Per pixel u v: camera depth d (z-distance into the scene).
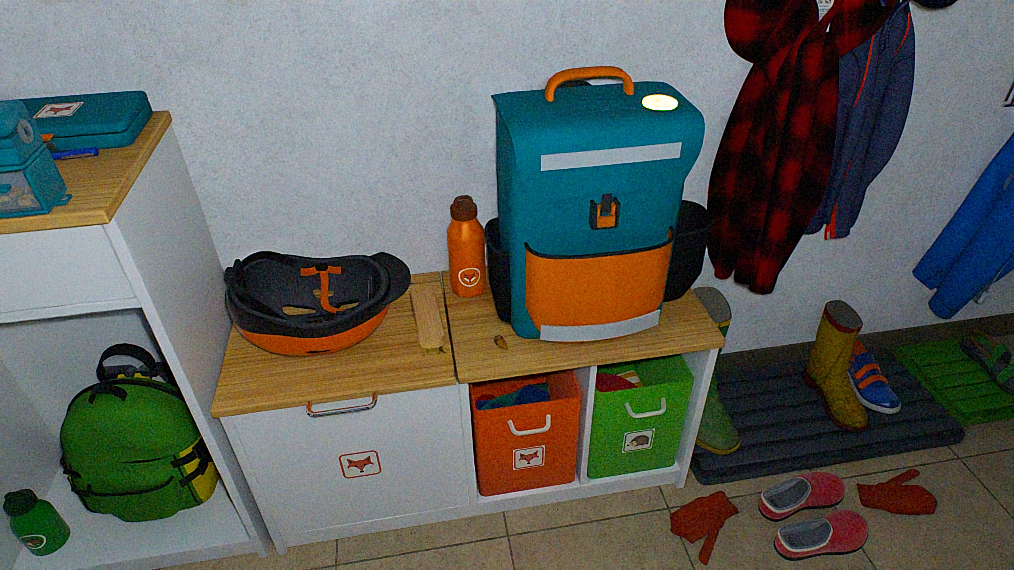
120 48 0.916
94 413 1.066
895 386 1.489
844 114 1.104
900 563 1.188
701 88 1.111
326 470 1.100
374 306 0.986
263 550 1.202
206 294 1.050
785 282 1.429
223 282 1.147
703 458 1.335
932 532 1.237
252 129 1.018
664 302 1.150
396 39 0.974
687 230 1.126
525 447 1.172
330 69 0.984
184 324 0.941
